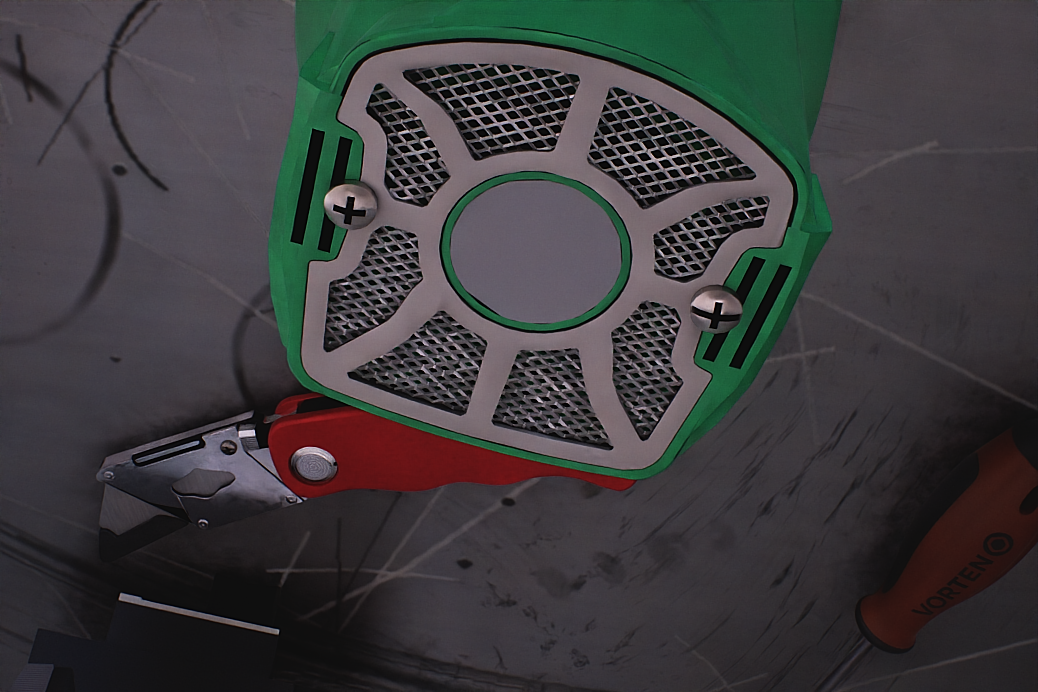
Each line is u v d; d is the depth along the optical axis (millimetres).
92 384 528
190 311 512
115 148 487
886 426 514
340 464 520
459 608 561
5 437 541
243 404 527
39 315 517
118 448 539
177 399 528
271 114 478
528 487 535
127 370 524
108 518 544
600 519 539
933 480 523
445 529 546
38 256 506
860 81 460
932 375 504
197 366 522
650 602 554
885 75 458
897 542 535
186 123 481
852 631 554
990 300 490
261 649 544
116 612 543
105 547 548
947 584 509
